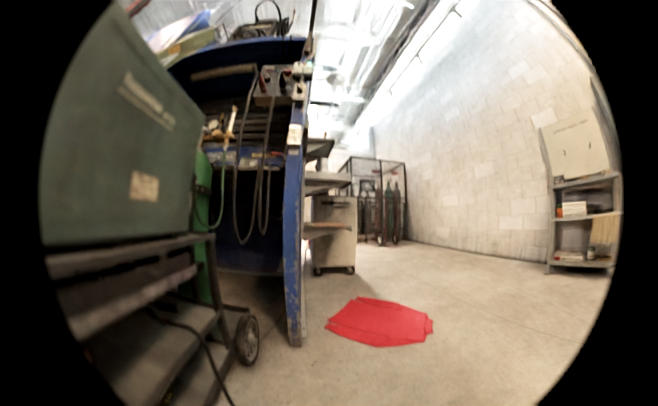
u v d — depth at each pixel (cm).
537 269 61.7
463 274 122.3
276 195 161.4
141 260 25.5
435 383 24.0
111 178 9.5
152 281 15.8
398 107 413.7
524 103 81.7
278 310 89.1
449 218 247.8
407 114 373.7
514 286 62.6
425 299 95.1
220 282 113.2
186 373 14.5
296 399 25.0
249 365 34.9
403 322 72.3
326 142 124.9
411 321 71.6
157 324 17.6
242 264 146.9
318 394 28.4
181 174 31.2
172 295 33.8
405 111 381.2
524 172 104.1
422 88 295.9
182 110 26.6
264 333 62.8
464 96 186.7
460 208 223.0
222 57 74.3
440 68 222.5
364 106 663.8
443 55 200.8
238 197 154.0
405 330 64.3
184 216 32.9
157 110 18.1
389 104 464.4
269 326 70.0
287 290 59.4
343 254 162.9
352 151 575.2
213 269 37.5
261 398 22.2
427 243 302.3
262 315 80.0
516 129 106.5
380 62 442.7
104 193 8.1
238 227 150.8
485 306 60.1
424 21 195.2
